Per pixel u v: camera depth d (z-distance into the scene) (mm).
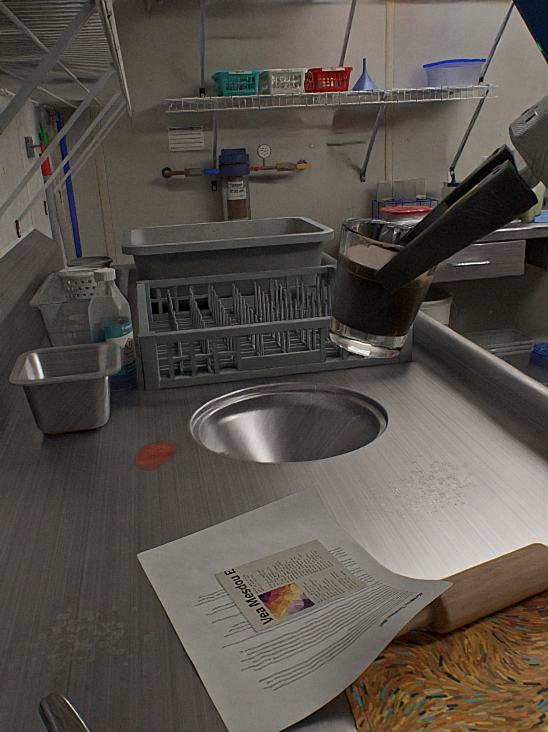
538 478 848
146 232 1987
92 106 2689
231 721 518
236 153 2759
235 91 2522
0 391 1093
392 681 546
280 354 1243
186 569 702
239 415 1183
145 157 2786
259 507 814
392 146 2956
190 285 1659
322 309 1627
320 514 783
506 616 611
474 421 1019
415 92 2801
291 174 2915
